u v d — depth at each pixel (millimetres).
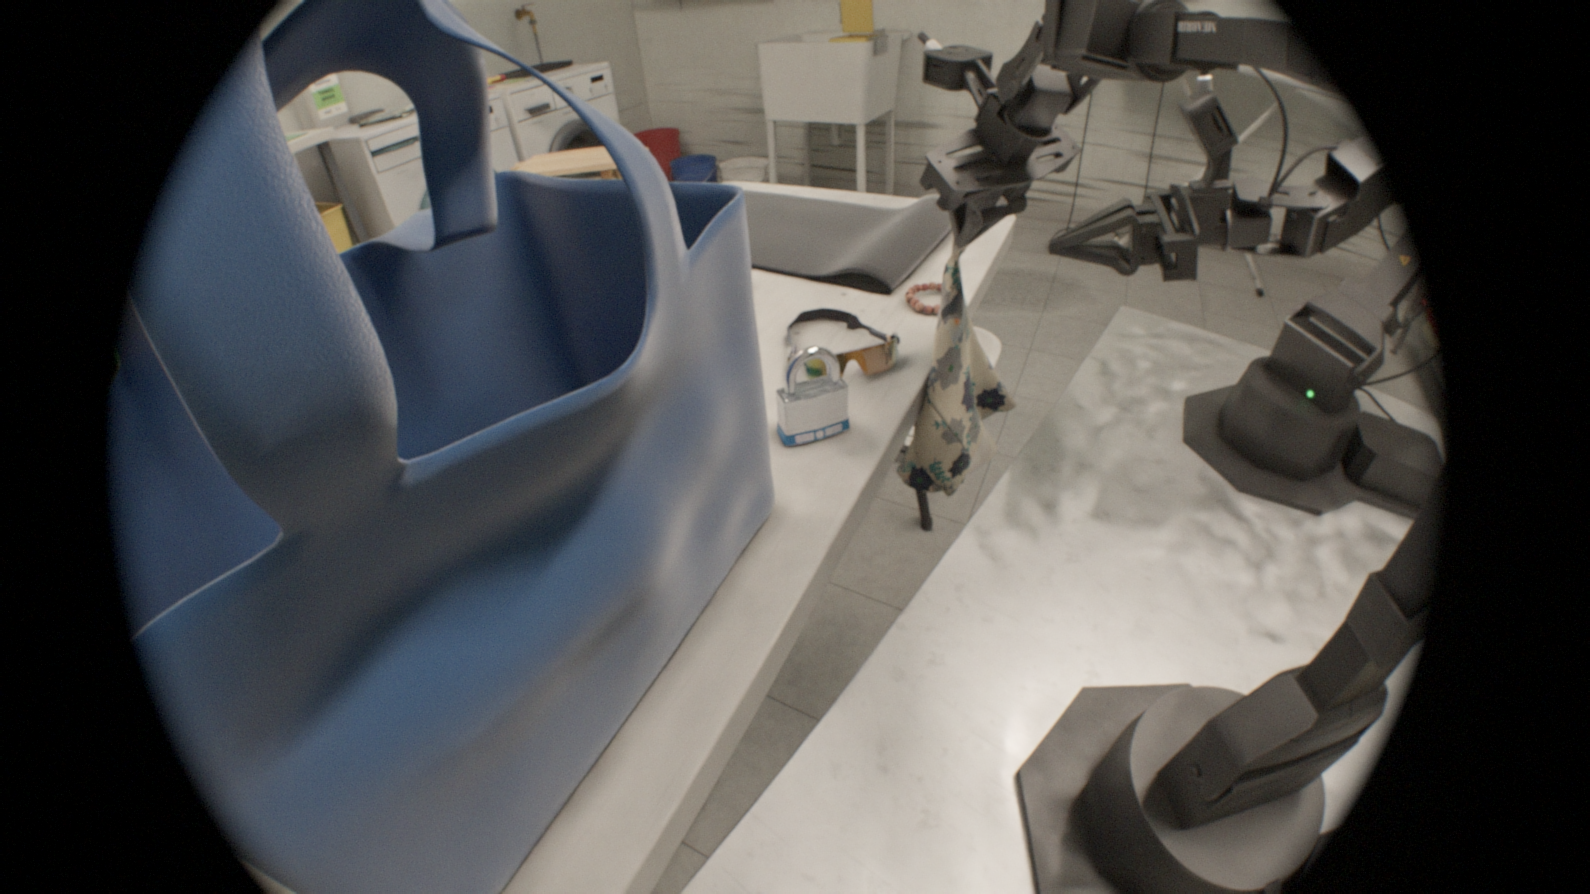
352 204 1756
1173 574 491
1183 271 422
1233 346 761
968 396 640
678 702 364
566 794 307
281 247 100
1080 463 606
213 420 98
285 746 165
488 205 304
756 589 426
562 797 304
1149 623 458
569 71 2328
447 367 416
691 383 310
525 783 270
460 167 281
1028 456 619
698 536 365
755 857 354
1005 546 530
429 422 417
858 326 686
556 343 490
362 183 1813
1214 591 474
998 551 526
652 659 349
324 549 154
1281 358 558
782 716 1096
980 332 1594
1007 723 408
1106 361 747
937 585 503
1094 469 597
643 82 3504
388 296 356
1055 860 330
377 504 162
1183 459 599
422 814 215
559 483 237
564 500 251
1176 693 331
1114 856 305
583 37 3001
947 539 1396
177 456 268
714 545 387
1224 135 396
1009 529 545
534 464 206
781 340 695
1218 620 452
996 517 557
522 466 202
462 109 260
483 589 230
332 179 1682
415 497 175
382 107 2214
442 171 274
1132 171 2601
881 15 2694
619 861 295
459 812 236
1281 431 536
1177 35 248
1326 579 468
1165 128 2421
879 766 393
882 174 3203
